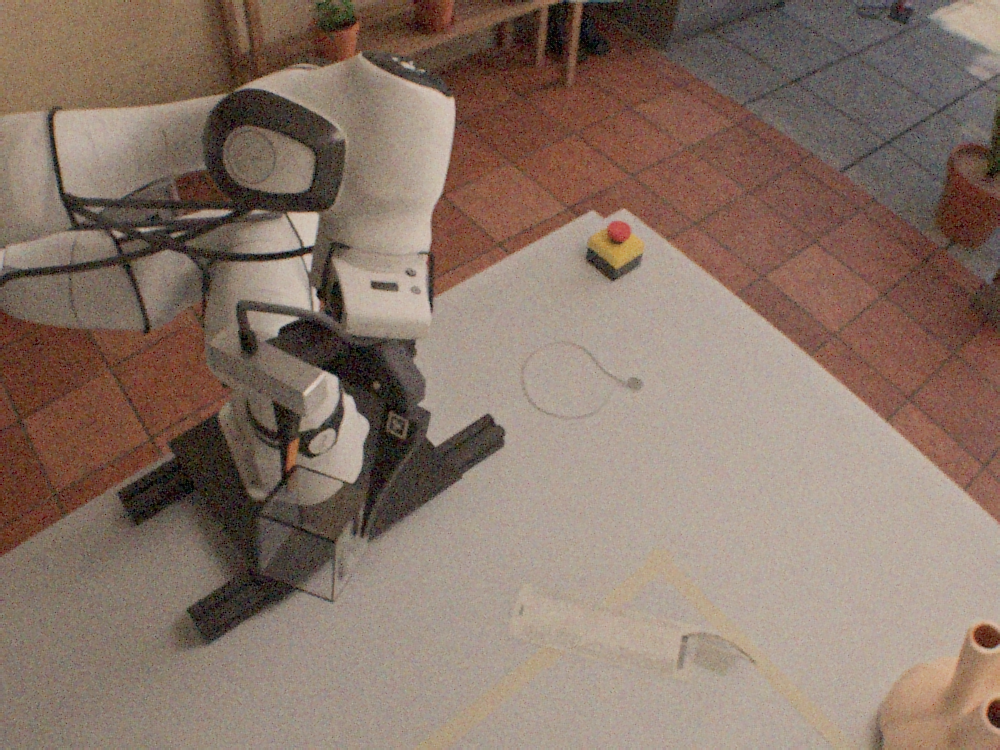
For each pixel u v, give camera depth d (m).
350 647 1.018
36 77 2.230
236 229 0.820
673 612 1.059
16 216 0.608
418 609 1.052
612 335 1.328
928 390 2.396
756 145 3.067
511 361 1.290
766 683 1.004
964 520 1.147
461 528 1.121
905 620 1.054
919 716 0.879
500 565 1.092
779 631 1.045
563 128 3.060
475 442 1.153
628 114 3.136
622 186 2.873
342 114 0.561
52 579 1.047
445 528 1.121
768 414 1.249
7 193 0.594
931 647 1.031
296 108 0.558
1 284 0.688
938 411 2.350
